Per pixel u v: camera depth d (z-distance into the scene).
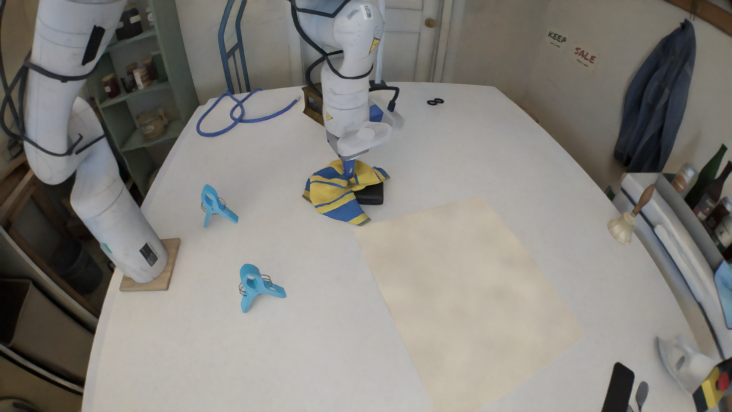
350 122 0.416
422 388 0.340
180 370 0.337
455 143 0.747
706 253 0.372
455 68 1.541
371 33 0.293
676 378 0.240
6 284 0.591
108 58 1.055
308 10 0.273
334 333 0.396
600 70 1.020
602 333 0.369
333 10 0.282
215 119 0.844
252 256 0.485
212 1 1.063
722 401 0.229
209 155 0.700
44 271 0.712
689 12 0.394
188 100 1.294
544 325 0.389
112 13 0.145
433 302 0.427
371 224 0.536
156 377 0.323
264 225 0.535
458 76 1.582
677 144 0.679
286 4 1.151
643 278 0.436
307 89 0.777
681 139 0.653
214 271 0.460
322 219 0.548
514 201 0.594
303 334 0.393
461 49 1.450
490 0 1.221
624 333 0.360
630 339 0.350
